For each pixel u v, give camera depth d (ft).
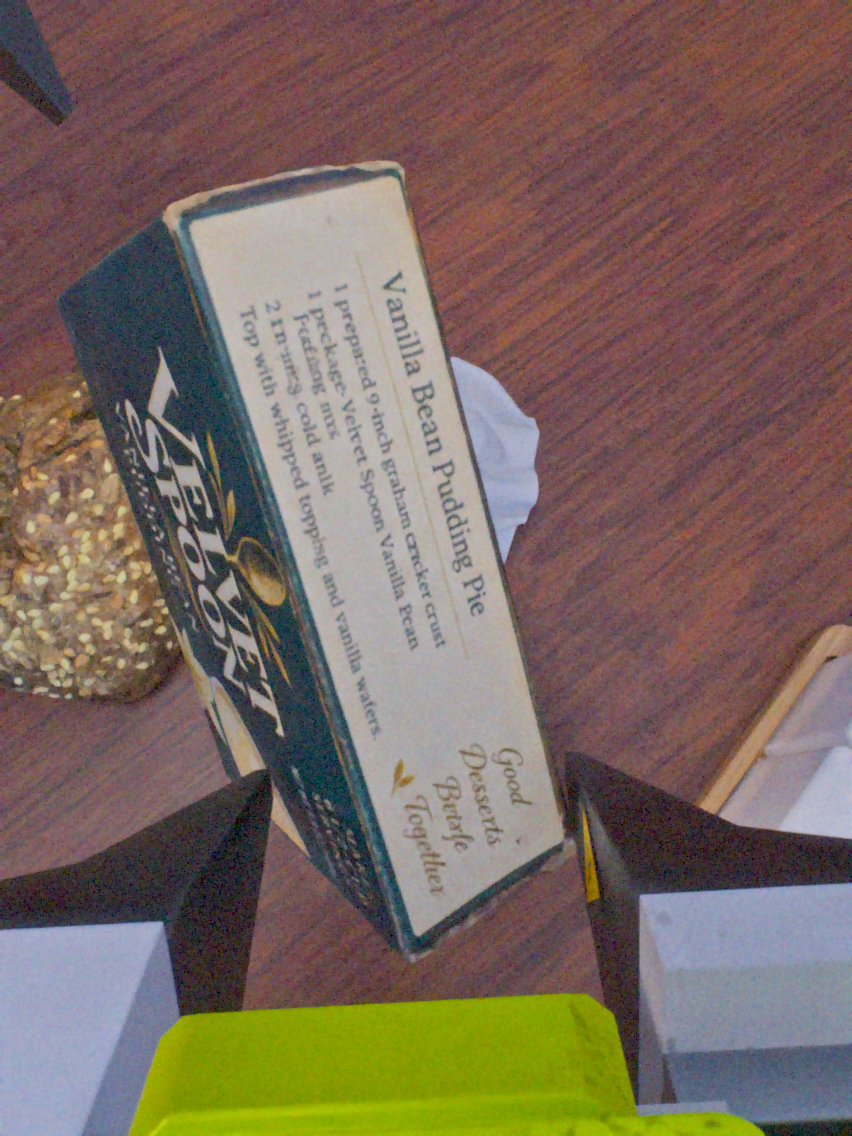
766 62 1.331
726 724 1.089
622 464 1.166
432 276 1.222
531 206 1.255
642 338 1.212
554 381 1.191
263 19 1.315
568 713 1.085
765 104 1.312
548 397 1.185
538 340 1.205
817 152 1.296
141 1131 0.221
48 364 1.169
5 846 1.023
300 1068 0.225
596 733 1.080
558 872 1.039
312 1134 0.215
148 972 0.319
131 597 0.988
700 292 1.232
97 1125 0.269
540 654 1.101
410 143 1.272
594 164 1.276
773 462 1.175
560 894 1.033
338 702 0.432
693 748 1.080
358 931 1.015
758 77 1.324
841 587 1.137
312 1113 0.214
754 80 1.322
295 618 0.421
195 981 0.370
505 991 1.006
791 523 1.155
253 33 1.308
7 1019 0.298
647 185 1.271
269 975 1.001
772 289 1.238
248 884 0.471
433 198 1.252
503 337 1.204
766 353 1.213
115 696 1.017
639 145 1.287
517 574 1.124
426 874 0.469
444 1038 0.231
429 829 0.467
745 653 1.111
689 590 1.128
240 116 1.272
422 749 0.459
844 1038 0.311
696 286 1.234
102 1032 0.291
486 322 1.208
